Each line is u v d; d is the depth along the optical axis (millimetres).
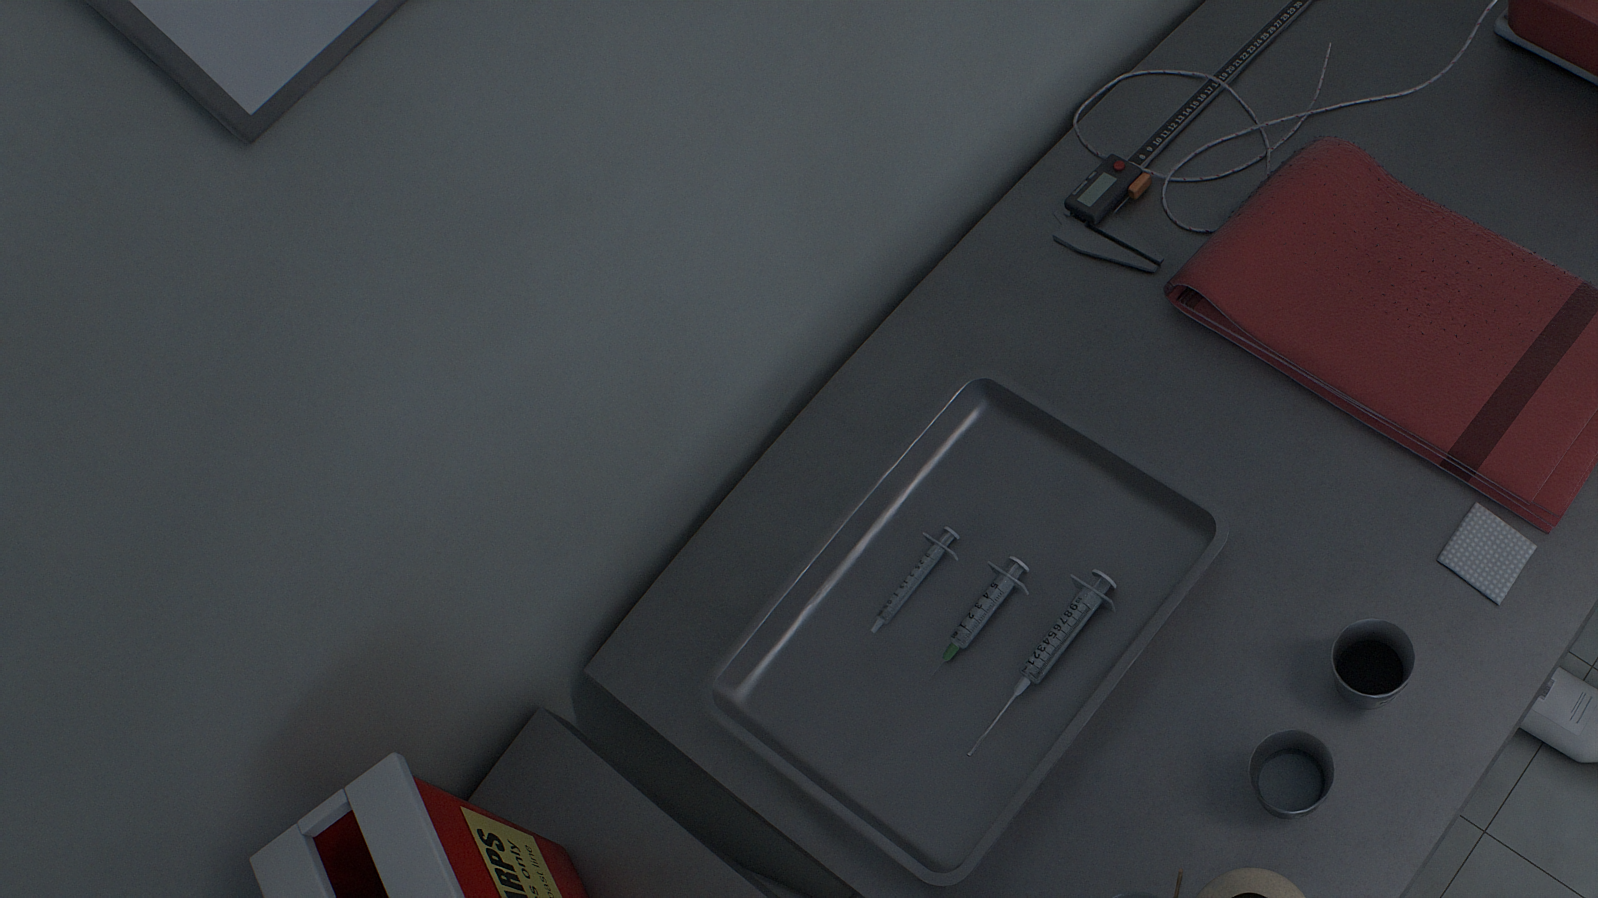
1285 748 752
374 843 558
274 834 632
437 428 588
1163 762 764
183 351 442
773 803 759
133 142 385
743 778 764
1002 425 825
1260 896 587
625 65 554
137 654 496
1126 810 756
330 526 560
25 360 393
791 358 822
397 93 460
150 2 358
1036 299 858
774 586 799
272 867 555
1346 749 766
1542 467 793
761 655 775
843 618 788
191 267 426
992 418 827
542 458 670
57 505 430
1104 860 748
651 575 827
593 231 604
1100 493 810
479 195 527
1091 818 755
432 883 553
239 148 417
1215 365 841
